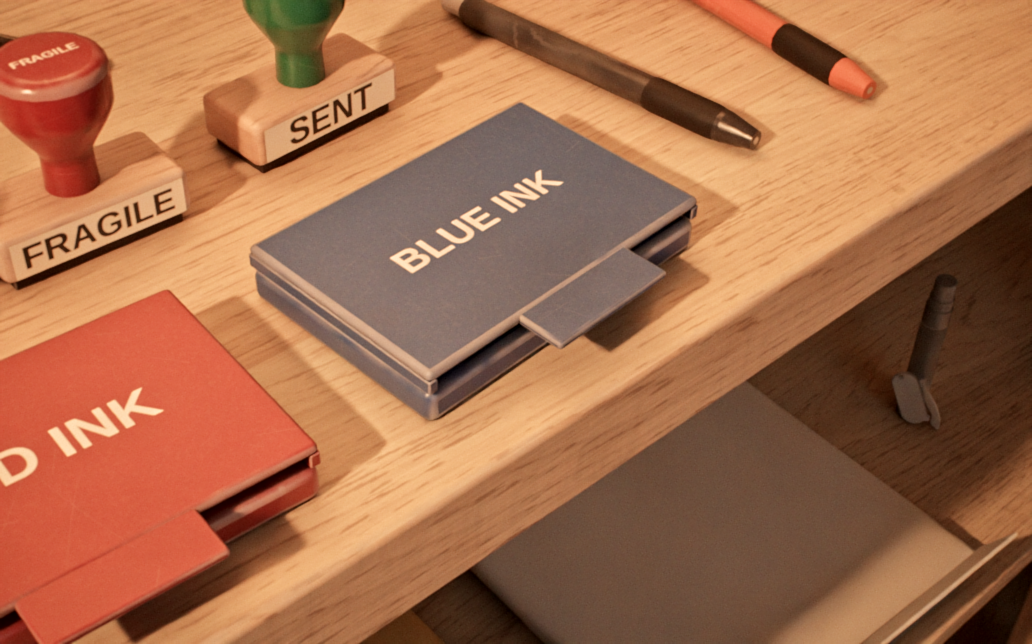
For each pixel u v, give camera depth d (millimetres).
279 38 444
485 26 523
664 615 782
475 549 381
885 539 830
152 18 530
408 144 474
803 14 551
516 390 388
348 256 398
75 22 525
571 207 420
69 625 302
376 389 386
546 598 794
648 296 420
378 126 482
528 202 421
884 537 831
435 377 366
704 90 507
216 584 335
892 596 798
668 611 784
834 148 482
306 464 350
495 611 823
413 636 771
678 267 431
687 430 889
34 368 360
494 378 389
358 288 388
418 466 365
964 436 945
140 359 364
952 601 841
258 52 514
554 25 537
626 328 409
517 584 803
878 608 791
